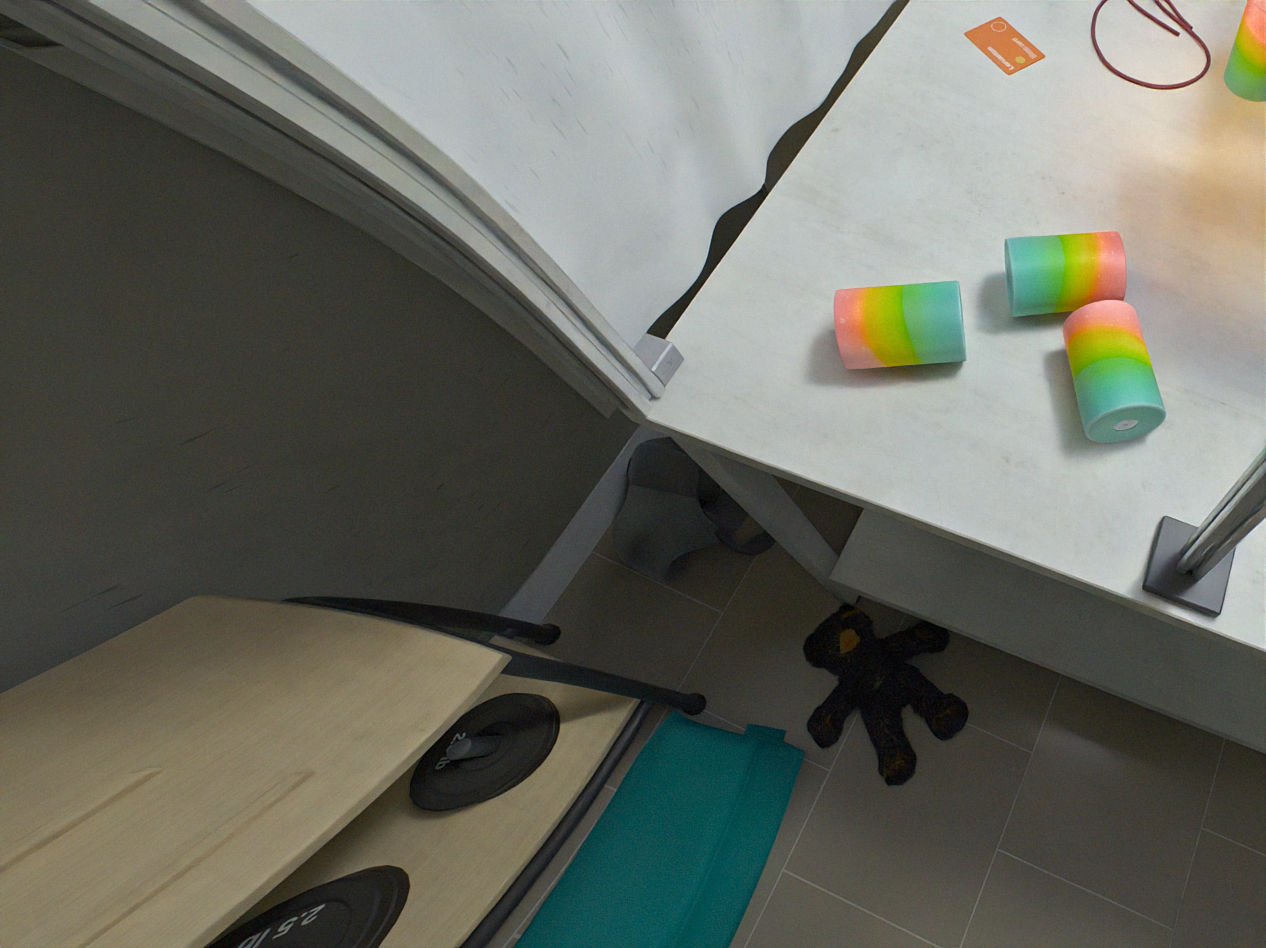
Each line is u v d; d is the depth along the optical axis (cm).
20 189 70.7
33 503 77.7
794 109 72.3
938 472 57.4
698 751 107.7
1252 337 65.2
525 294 42.9
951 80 77.7
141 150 72.4
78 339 74.3
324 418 85.4
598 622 125.8
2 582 79.5
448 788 98.9
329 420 85.7
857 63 158.5
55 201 71.4
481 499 104.8
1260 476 36.2
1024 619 108.3
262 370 80.6
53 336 73.8
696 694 120.2
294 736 75.3
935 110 75.5
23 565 79.5
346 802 73.0
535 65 44.0
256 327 79.1
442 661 77.6
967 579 110.5
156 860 72.5
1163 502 57.5
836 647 118.1
